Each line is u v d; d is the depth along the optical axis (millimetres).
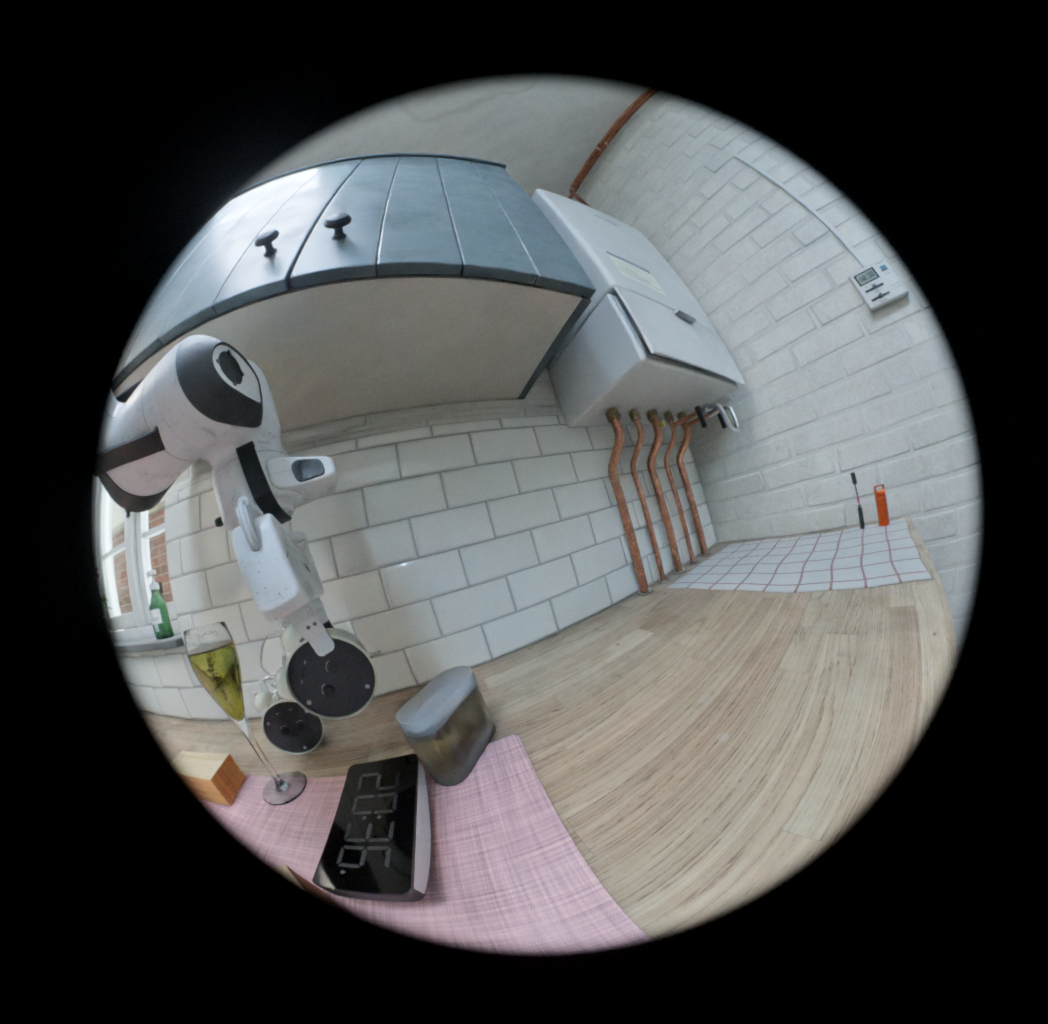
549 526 547
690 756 141
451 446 491
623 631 429
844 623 174
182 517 229
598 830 100
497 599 477
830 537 401
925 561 118
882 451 285
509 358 417
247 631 272
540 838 100
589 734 210
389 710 309
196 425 82
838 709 93
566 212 389
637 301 372
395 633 392
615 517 623
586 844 89
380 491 423
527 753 200
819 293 283
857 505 372
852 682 104
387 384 375
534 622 498
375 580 396
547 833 104
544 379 621
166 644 144
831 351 331
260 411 144
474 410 533
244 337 151
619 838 88
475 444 512
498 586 483
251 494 143
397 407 452
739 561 543
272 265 117
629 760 161
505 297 277
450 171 253
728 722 157
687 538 679
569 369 542
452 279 226
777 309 408
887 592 152
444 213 217
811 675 147
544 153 517
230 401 103
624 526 596
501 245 241
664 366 396
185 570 220
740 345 553
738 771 104
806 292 313
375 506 416
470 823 117
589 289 291
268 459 161
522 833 106
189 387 65
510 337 362
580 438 623
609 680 297
